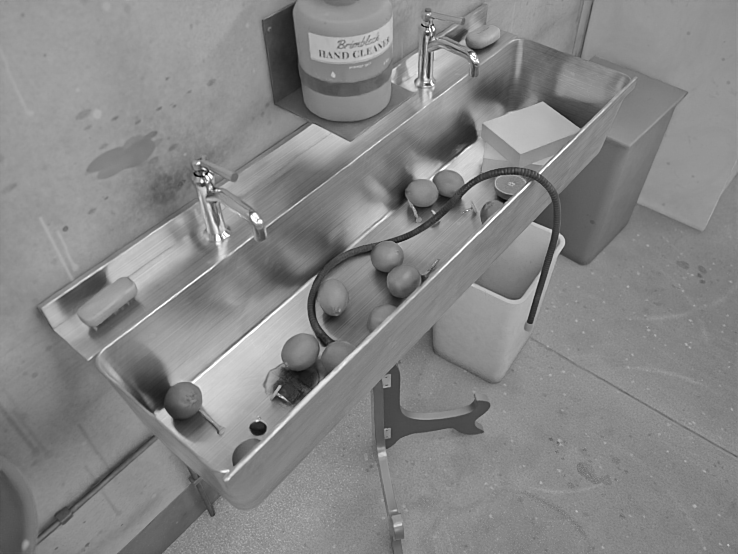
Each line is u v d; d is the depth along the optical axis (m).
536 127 1.548
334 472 1.805
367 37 1.051
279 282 1.277
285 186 1.259
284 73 1.189
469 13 1.589
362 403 1.946
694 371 1.997
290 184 1.262
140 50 0.949
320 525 1.710
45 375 1.093
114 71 0.932
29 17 0.809
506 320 1.735
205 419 1.143
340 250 1.390
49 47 0.845
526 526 1.697
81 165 0.961
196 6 0.987
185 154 1.106
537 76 1.632
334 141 1.349
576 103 1.602
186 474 1.574
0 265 0.935
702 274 2.252
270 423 1.135
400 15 1.388
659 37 2.083
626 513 1.715
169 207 1.133
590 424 1.886
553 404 1.931
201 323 1.156
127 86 0.960
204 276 1.118
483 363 1.929
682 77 2.109
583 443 1.847
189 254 1.145
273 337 1.256
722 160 2.183
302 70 1.127
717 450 1.826
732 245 2.339
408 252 1.397
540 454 1.828
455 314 1.849
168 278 1.109
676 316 2.136
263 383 1.188
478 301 1.749
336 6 1.054
